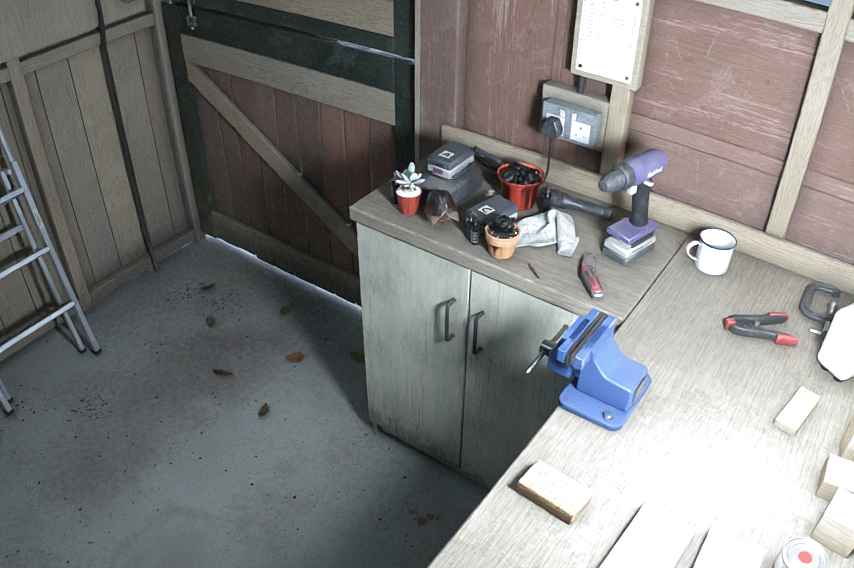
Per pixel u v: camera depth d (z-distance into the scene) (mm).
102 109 2709
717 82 1678
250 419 2528
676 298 1658
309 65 2399
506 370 1917
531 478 1231
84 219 2829
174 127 2980
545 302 1719
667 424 1364
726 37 1609
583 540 1169
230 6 2468
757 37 1567
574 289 1677
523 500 1230
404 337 2094
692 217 1838
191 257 3253
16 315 2712
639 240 1736
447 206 1825
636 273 1728
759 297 1666
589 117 1838
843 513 1118
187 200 3205
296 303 3019
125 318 2923
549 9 1833
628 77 1761
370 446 2451
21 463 2329
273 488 2305
